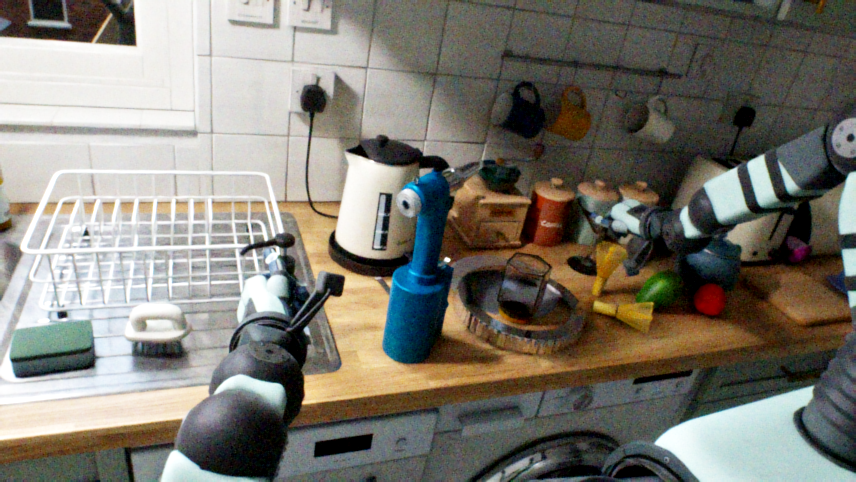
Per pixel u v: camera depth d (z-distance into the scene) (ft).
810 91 5.396
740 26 4.751
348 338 3.010
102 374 2.527
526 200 4.032
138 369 2.600
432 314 2.807
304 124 3.983
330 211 4.225
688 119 5.081
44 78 3.575
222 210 3.981
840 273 4.449
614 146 4.965
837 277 4.471
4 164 3.486
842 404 1.300
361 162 3.350
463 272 3.771
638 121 4.782
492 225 4.045
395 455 3.082
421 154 3.503
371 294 3.391
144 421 2.341
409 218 3.534
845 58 5.336
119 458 2.553
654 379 3.766
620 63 4.558
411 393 2.760
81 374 2.518
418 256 2.726
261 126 3.893
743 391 4.077
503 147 4.605
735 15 3.679
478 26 4.028
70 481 2.562
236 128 3.844
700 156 4.809
